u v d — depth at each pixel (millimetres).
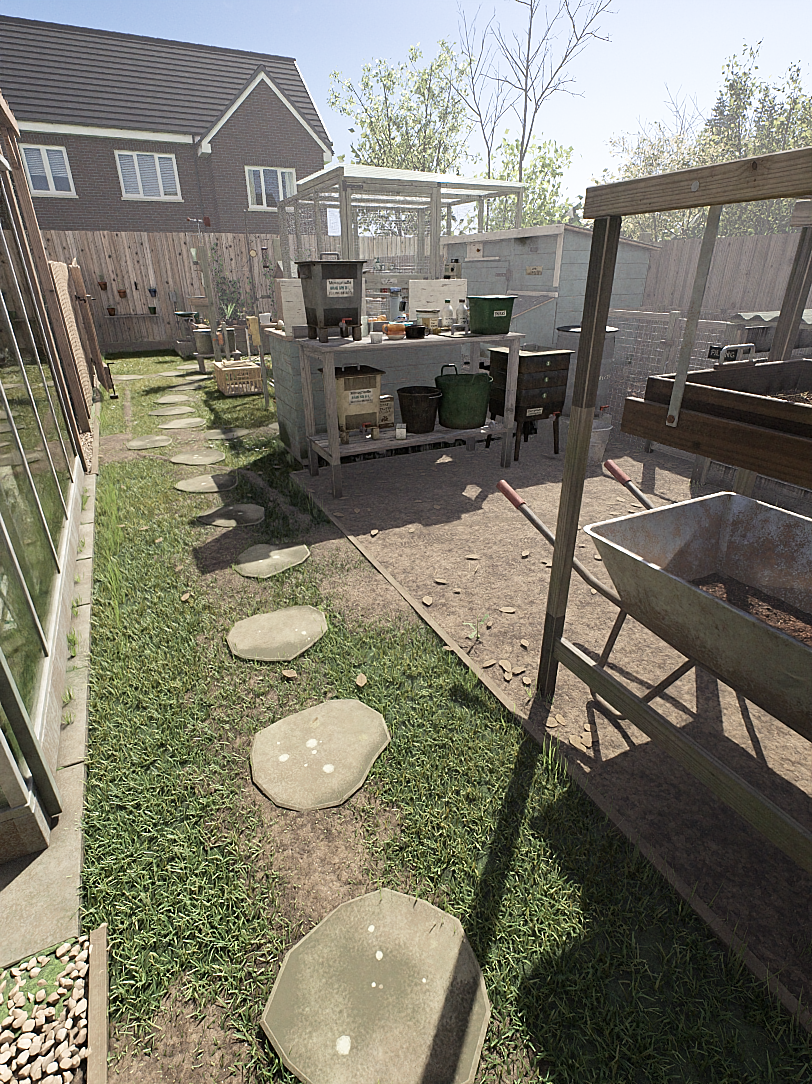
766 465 1025
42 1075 930
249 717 1668
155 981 1057
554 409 3816
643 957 1086
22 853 1260
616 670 1839
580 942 1103
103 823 1363
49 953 1088
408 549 2644
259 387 6234
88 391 5124
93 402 5760
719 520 1737
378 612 2158
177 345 9133
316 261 2838
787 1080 916
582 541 2717
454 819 1364
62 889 1196
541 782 1460
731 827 1321
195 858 1278
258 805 1385
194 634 2052
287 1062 926
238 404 5643
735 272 3924
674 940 1101
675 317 3576
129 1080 909
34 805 1249
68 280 5789
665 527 1642
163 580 2400
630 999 1024
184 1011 999
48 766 1309
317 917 1140
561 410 3850
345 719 1635
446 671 1869
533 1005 1017
